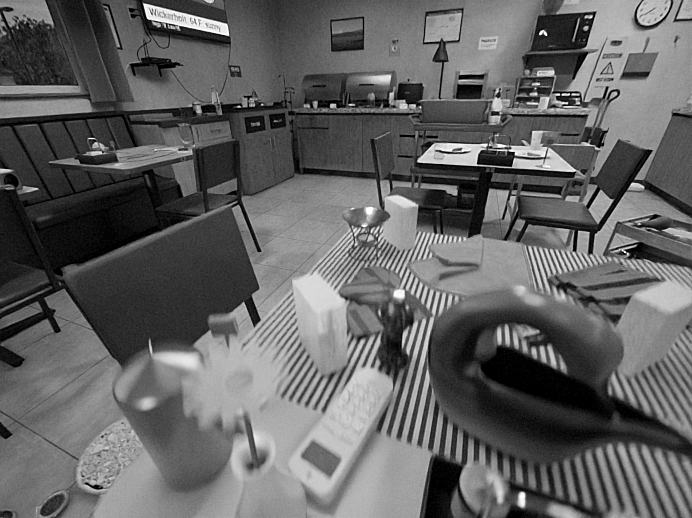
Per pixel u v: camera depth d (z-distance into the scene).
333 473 0.282
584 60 3.402
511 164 1.497
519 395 0.284
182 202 2.053
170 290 0.634
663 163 3.358
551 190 3.593
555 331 0.247
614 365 0.232
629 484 0.288
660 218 1.558
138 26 2.679
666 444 0.237
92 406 1.210
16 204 1.014
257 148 3.633
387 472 0.304
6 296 1.104
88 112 2.396
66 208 2.002
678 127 3.199
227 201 2.070
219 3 3.329
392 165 2.174
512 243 0.746
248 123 3.425
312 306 0.366
